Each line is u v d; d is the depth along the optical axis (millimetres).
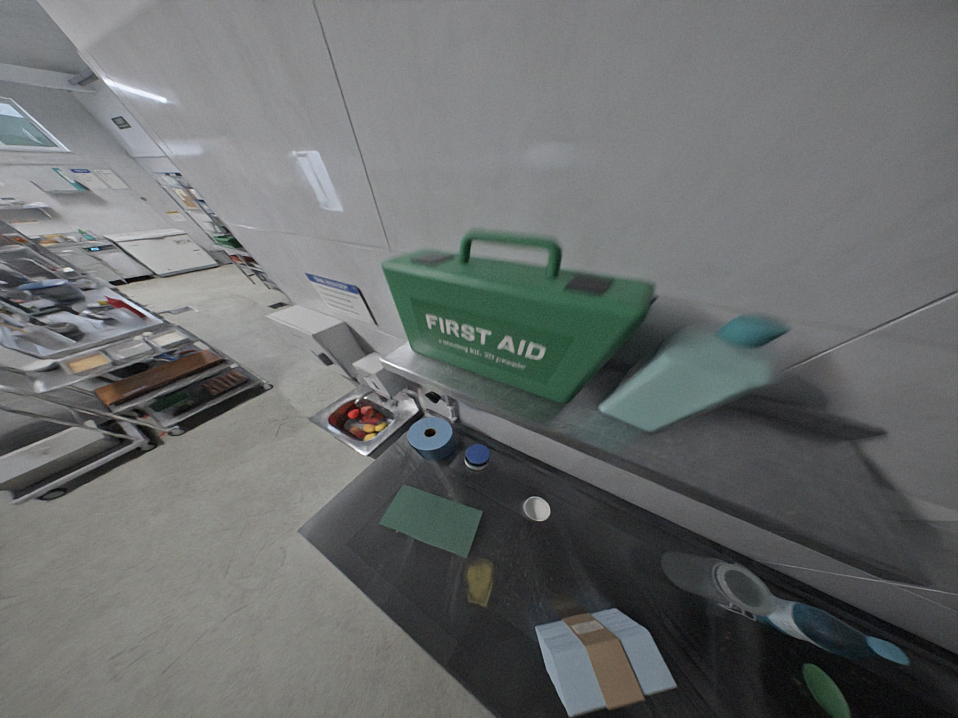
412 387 976
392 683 987
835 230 171
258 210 504
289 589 1207
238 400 2196
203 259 4934
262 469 1690
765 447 262
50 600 1172
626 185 204
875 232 163
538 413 298
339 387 2334
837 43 124
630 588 663
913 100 126
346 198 364
